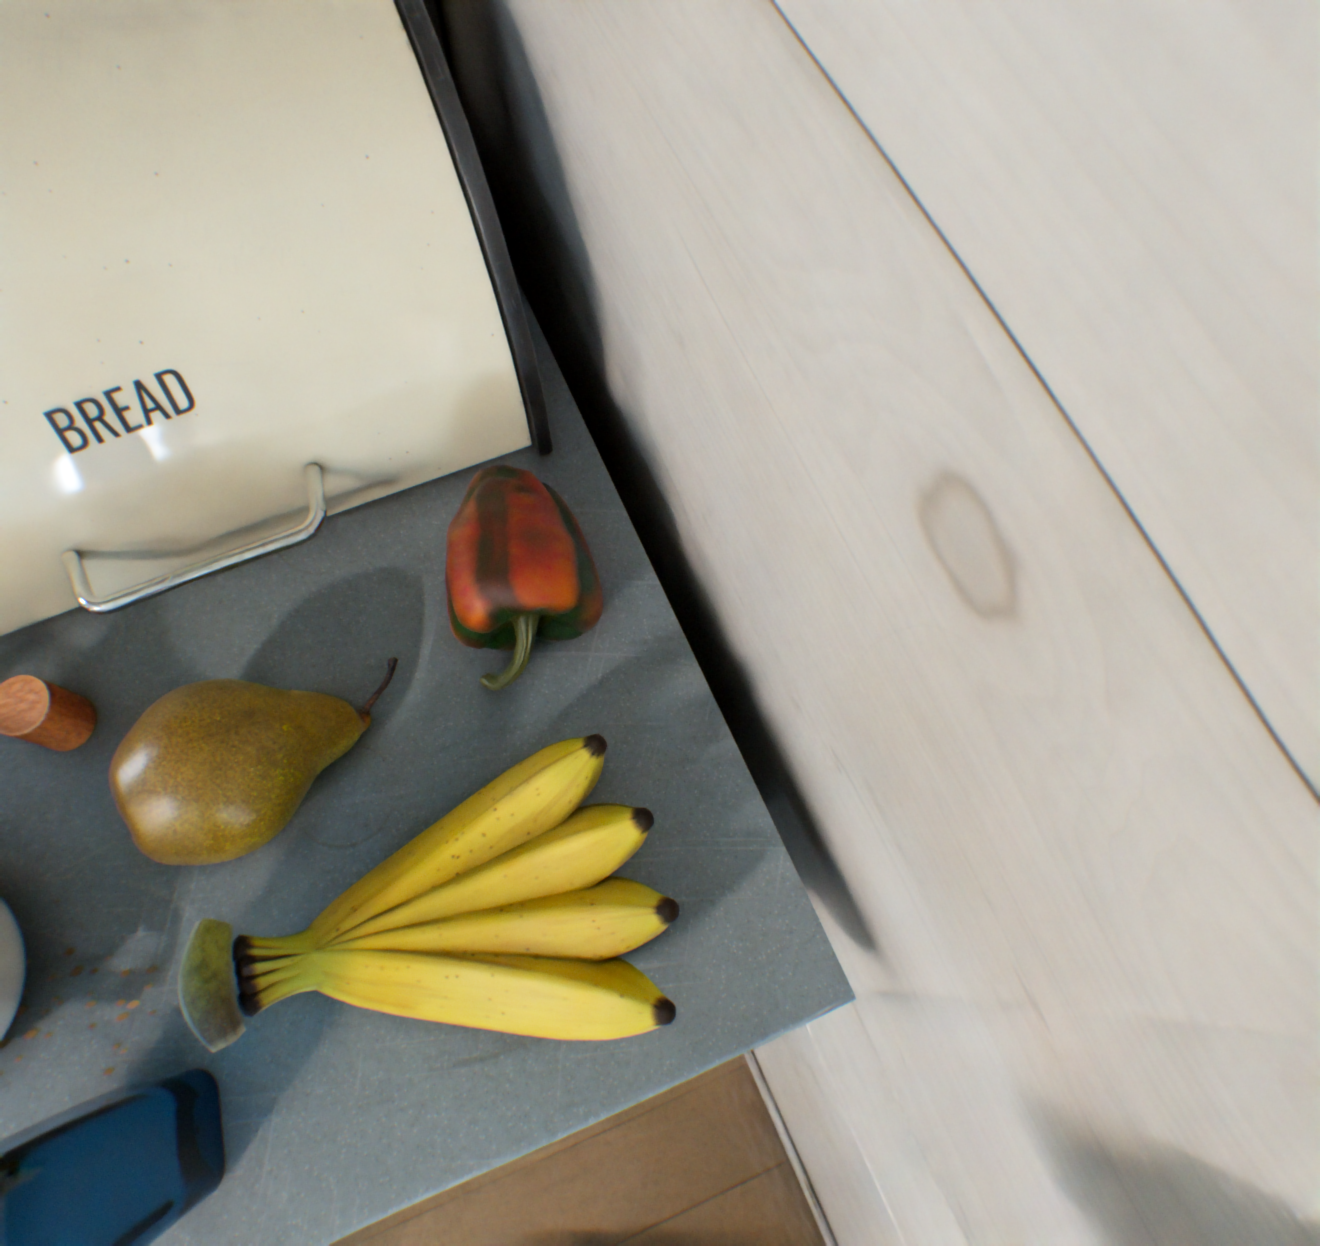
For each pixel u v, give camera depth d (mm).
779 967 379
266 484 400
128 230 325
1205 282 117
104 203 322
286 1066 360
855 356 214
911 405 199
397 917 341
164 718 337
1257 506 122
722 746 412
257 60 329
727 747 412
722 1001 374
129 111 321
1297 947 146
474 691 418
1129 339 133
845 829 377
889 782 301
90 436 351
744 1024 371
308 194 338
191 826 330
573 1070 363
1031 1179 317
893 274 186
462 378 397
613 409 496
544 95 383
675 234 298
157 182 325
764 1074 1112
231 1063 360
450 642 426
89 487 364
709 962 379
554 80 361
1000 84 137
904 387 199
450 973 338
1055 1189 298
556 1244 1105
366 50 335
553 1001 330
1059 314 145
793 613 329
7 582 382
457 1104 357
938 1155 433
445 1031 367
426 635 427
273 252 342
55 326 328
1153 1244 243
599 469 461
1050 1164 294
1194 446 129
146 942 375
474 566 366
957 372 178
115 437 353
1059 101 128
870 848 354
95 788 397
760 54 201
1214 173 110
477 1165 350
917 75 155
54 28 321
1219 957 166
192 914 380
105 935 376
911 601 235
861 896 392
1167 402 130
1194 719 149
